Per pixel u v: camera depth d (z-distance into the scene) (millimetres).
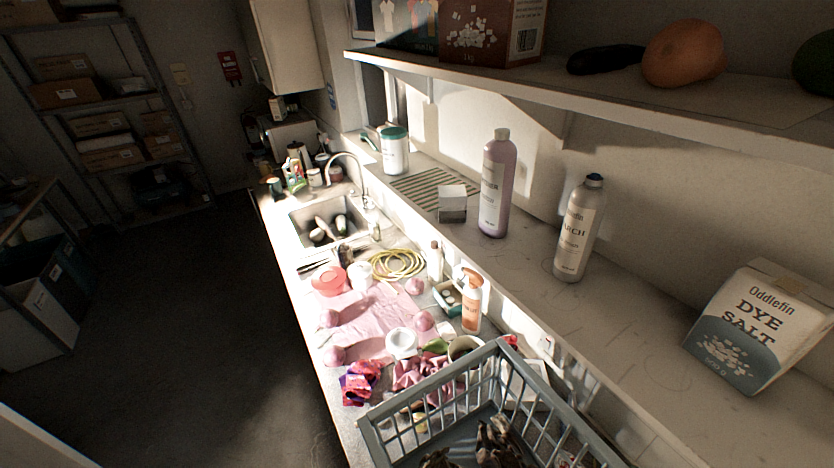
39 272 2472
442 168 1092
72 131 3261
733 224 471
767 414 412
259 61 2112
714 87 358
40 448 1317
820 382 439
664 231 560
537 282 632
